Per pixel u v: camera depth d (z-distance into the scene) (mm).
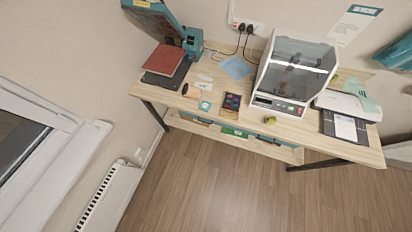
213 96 929
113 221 1111
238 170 1556
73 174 665
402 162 1419
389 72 889
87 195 905
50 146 646
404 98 1004
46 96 564
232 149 1665
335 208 1382
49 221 718
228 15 886
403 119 1160
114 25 755
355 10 695
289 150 1398
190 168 1571
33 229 570
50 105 619
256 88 814
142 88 967
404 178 1499
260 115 859
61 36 556
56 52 555
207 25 1006
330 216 1353
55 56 556
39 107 569
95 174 920
